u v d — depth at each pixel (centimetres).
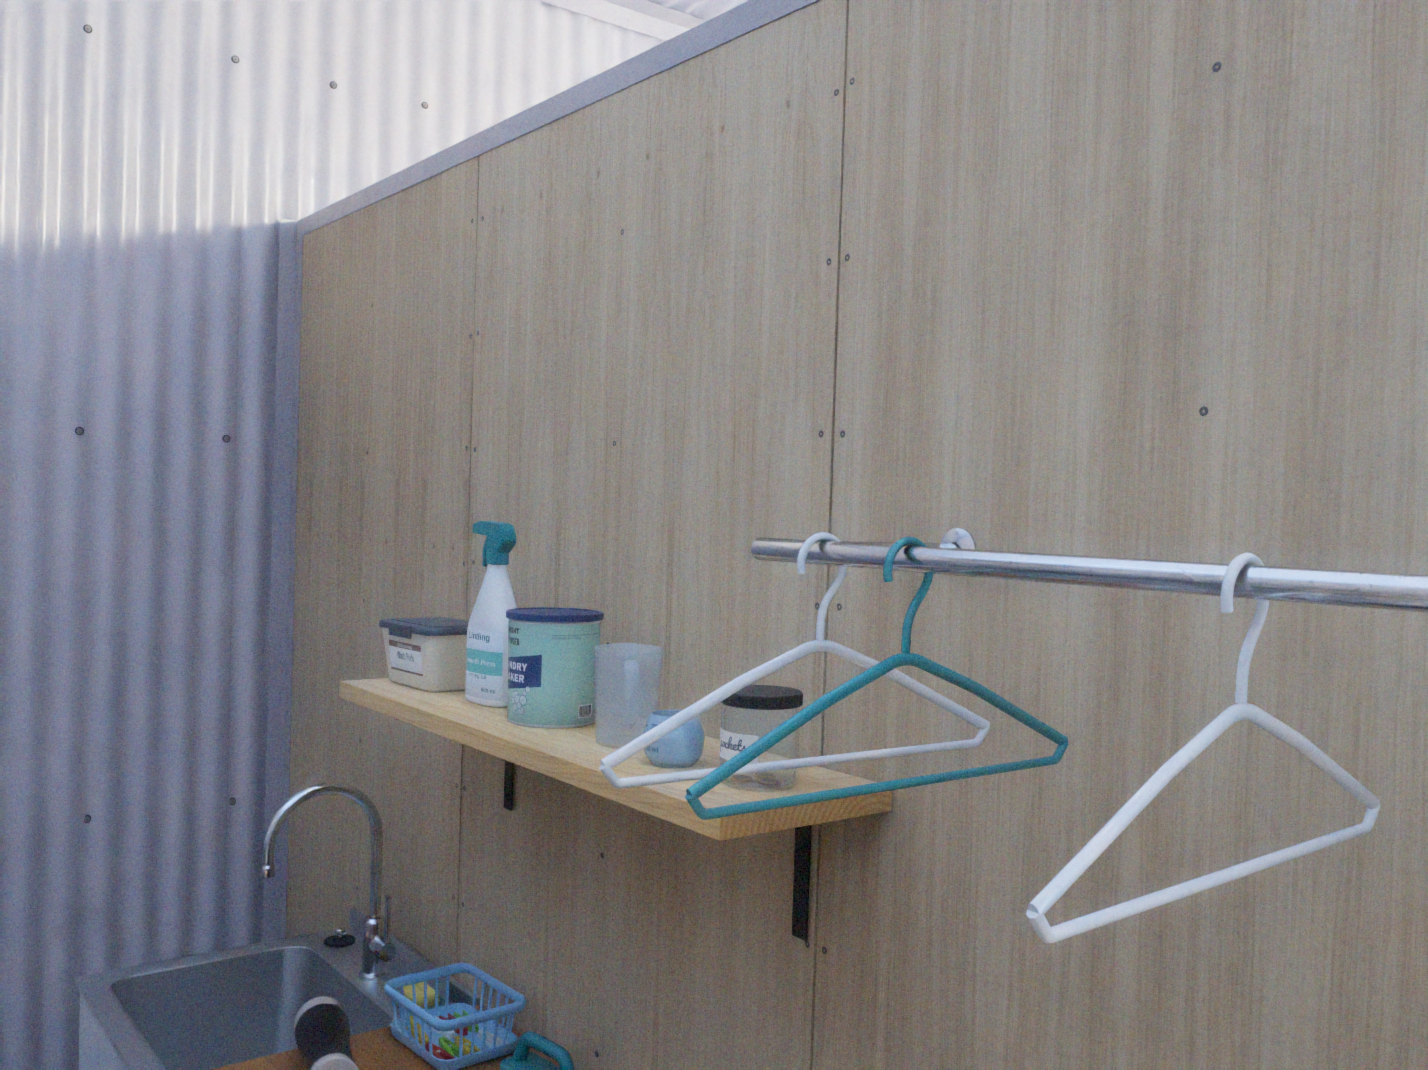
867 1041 137.3
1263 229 102.0
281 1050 240.3
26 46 254.8
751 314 155.0
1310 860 98.3
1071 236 117.1
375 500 249.6
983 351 125.4
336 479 266.8
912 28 133.7
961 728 127.1
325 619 271.0
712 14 348.8
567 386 190.4
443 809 223.1
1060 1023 117.0
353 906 256.3
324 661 271.2
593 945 182.5
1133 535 111.4
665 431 169.5
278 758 290.1
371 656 250.3
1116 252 113.1
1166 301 109.0
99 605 266.8
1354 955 95.5
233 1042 235.1
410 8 304.9
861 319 139.4
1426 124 92.1
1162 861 108.7
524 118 201.8
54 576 261.7
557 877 191.0
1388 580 68.1
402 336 240.0
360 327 257.0
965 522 127.0
